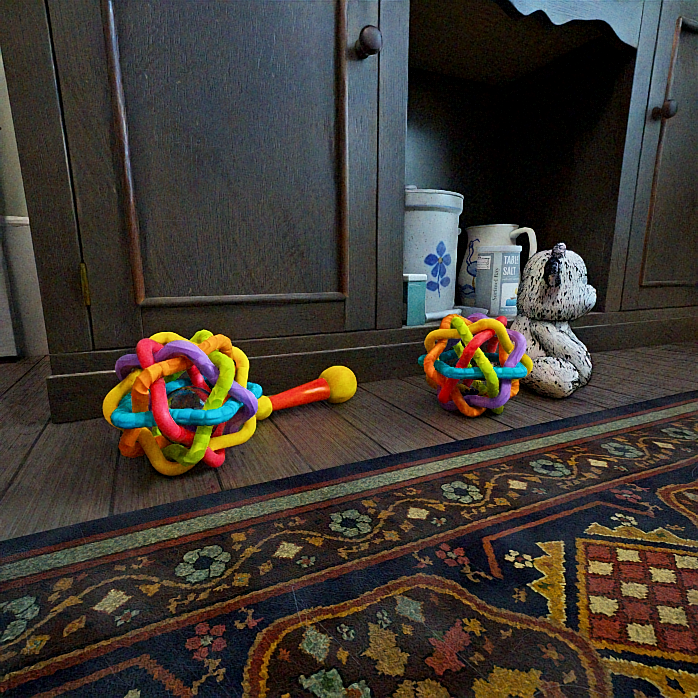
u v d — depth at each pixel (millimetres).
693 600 236
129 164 510
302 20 574
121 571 259
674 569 259
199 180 555
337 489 350
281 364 631
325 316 654
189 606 232
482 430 495
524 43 894
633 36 819
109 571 259
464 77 1046
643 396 622
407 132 1028
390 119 644
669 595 239
